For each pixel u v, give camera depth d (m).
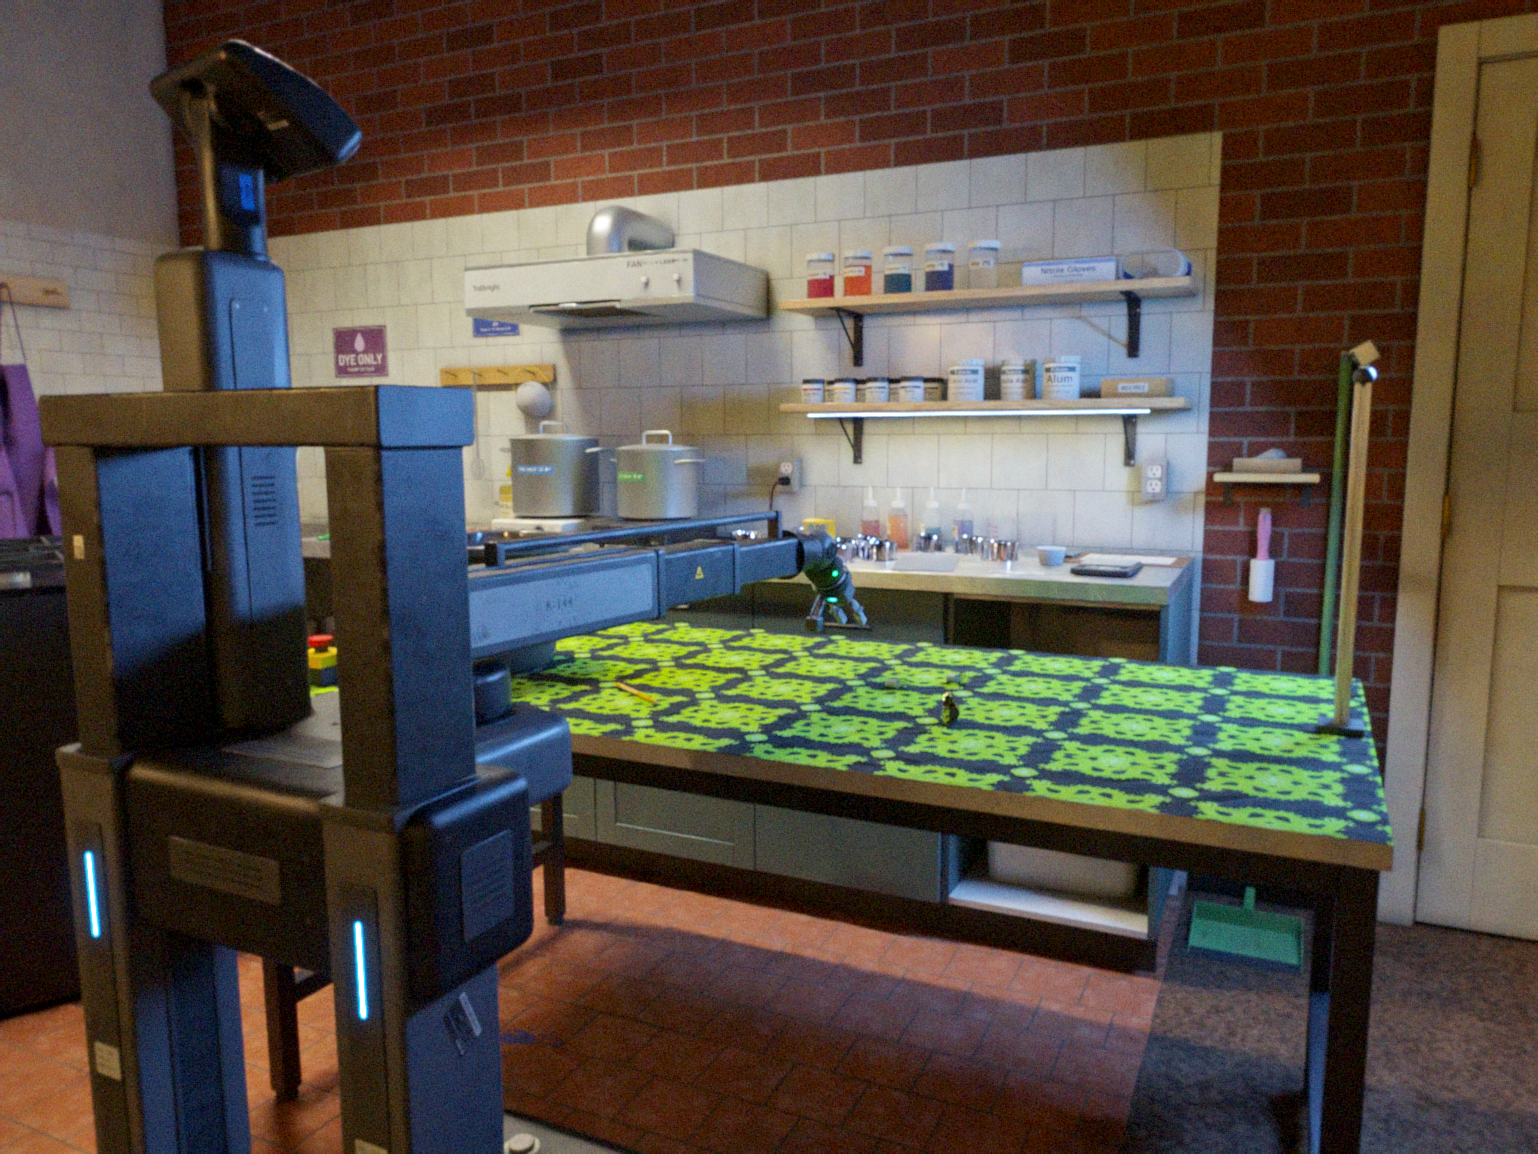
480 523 3.844
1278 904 2.859
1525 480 2.526
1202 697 1.806
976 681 1.930
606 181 3.460
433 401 0.887
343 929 0.904
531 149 3.564
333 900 0.908
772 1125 1.952
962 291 2.801
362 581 0.870
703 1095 2.041
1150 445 2.863
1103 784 1.362
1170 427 2.837
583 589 1.334
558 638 1.305
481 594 1.195
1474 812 2.652
